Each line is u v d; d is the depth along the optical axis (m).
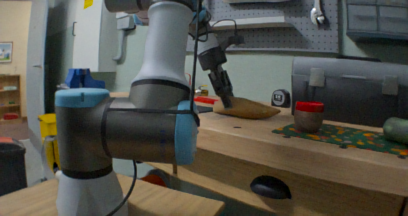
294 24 0.997
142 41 1.698
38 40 2.422
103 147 0.339
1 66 3.924
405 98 0.547
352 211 0.420
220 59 0.696
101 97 0.355
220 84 0.666
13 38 4.034
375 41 0.758
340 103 0.676
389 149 0.400
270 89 1.127
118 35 1.901
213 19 1.267
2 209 0.329
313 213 0.476
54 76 3.109
